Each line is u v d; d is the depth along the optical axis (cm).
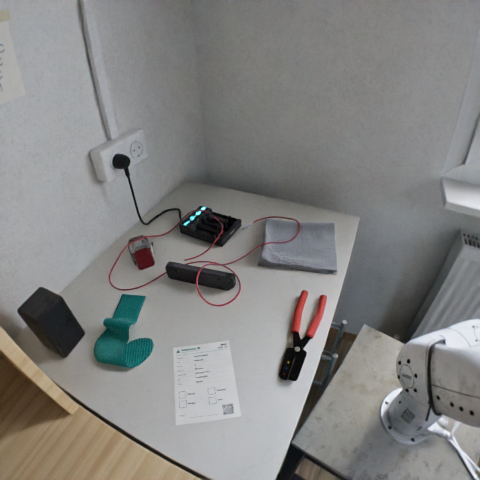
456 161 76.1
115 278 68.8
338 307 131.8
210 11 78.0
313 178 99.9
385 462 49.4
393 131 79.6
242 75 87.6
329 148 91.2
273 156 101.0
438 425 53.6
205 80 93.2
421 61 65.2
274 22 74.0
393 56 67.5
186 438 41.9
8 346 31.1
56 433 40.8
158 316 60.4
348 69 74.5
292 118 90.1
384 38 65.7
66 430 41.4
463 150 73.4
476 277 81.6
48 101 50.6
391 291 114.2
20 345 53.5
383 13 61.9
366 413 57.8
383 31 64.7
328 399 60.9
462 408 26.9
